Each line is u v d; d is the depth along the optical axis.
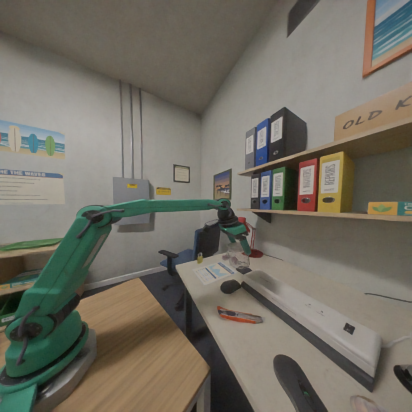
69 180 1.199
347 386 0.253
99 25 0.940
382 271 0.486
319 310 0.366
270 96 0.885
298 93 0.730
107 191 1.350
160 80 1.356
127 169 1.433
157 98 1.560
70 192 1.206
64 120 1.164
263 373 0.272
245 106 1.093
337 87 0.587
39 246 0.933
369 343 0.279
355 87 0.538
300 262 0.736
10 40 0.995
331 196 0.436
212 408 0.547
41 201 1.114
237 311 0.421
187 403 0.258
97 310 0.482
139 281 0.664
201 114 1.860
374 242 0.501
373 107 0.361
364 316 0.412
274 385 0.254
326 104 0.622
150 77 1.324
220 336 0.348
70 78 1.172
